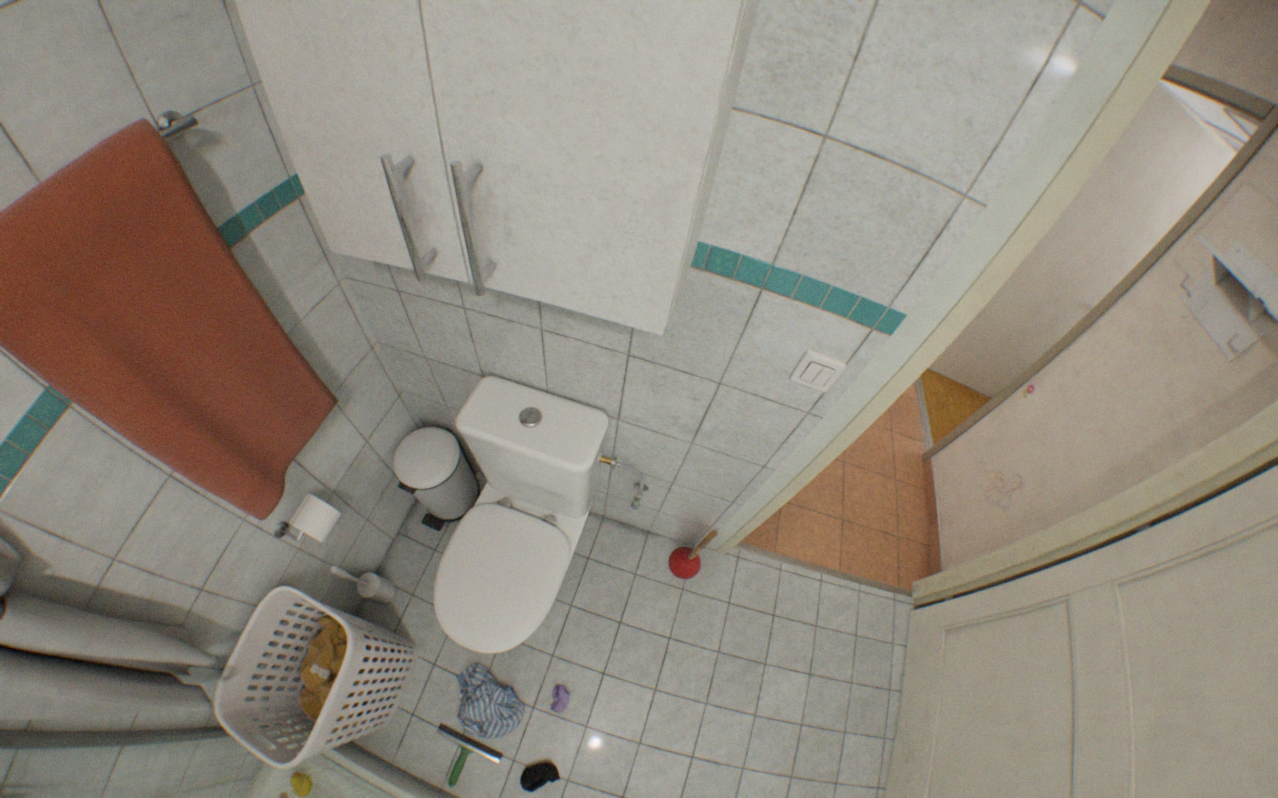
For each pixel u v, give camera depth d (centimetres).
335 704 76.5
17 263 20.6
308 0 23.9
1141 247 122.4
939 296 51.5
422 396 130.8
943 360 233.2
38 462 31.3
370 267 84.6
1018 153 32.1
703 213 49.8
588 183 35.9
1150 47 16.8
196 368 51.0
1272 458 35.6
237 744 76.8
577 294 48.2
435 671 126.1
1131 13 16.0
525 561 110.7
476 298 83.4
